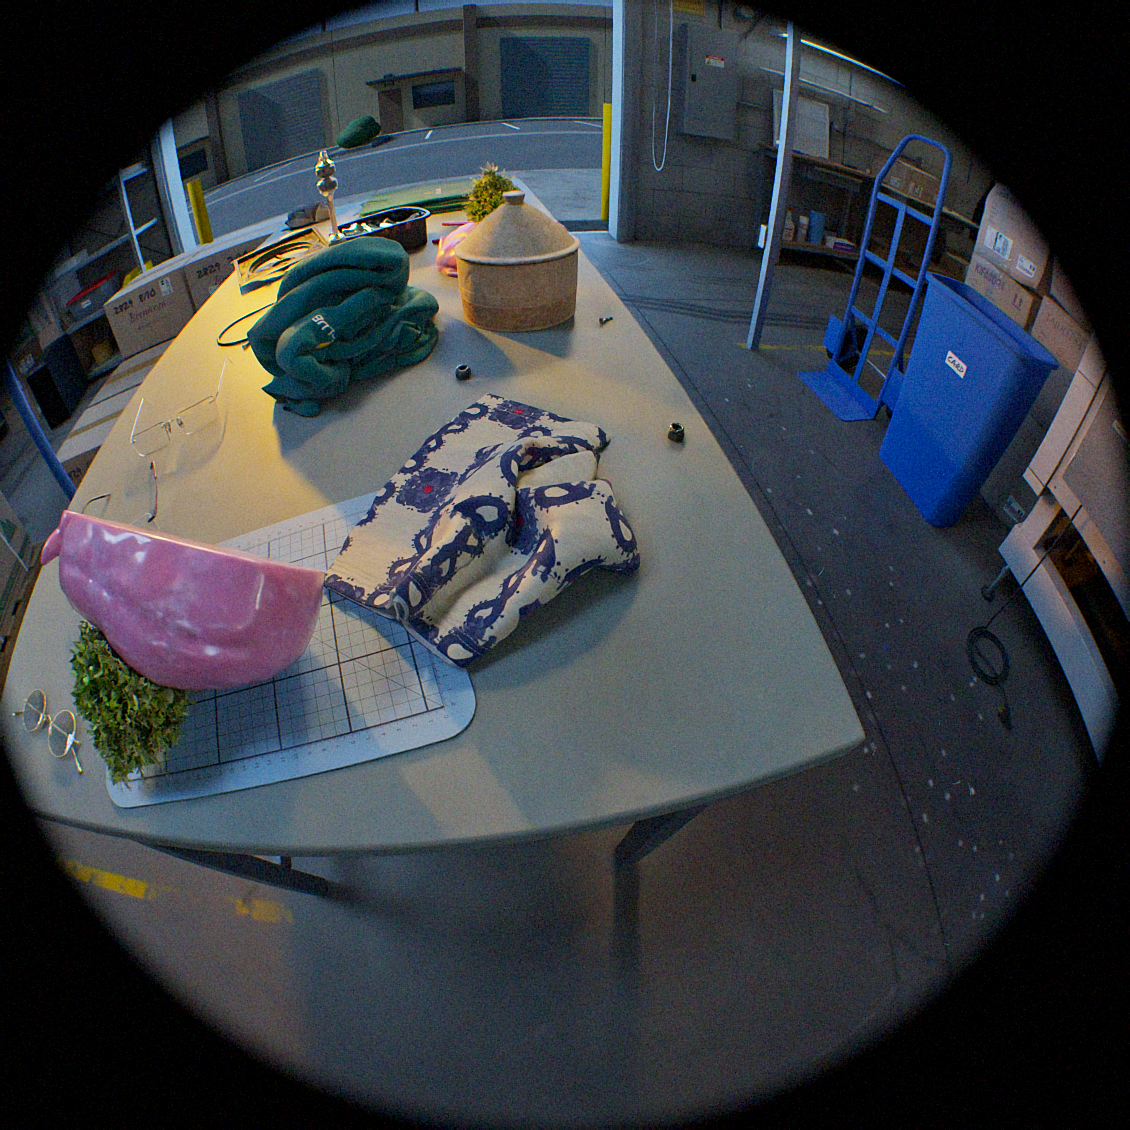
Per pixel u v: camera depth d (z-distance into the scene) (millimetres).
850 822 926
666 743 290
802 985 699
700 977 746
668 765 281
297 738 285
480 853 933
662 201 2954
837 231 3102
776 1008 673
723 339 2205
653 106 2265
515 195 502
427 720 297
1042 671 1094
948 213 2384
